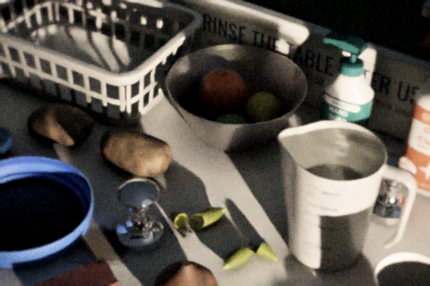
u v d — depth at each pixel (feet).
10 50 4.588
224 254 3.529
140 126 4.187
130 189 3.412
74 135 3.956
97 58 4.623
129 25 4.570
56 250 3.436
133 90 4.398
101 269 3.340
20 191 3.787
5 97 4.354
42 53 4.036
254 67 4.291
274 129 3.919
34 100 4.338
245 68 4.302
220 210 3.651
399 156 3.610
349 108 3.834
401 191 3.851
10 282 3.390
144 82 4.456
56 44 4.725
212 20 4.394
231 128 3.799
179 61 4.165
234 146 3.970
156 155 3.790
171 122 4.216
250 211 3.732
